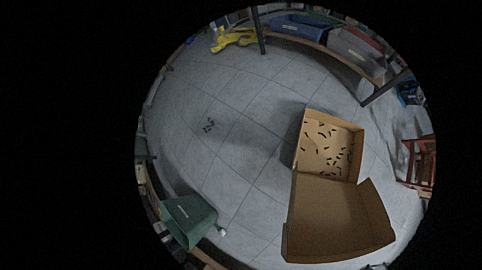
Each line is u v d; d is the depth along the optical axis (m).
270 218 0.501
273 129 0.524
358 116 0.528
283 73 0.543
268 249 0.489
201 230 0.313
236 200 0.506
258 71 0.545
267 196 0.508
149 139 0.531
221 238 0.490
